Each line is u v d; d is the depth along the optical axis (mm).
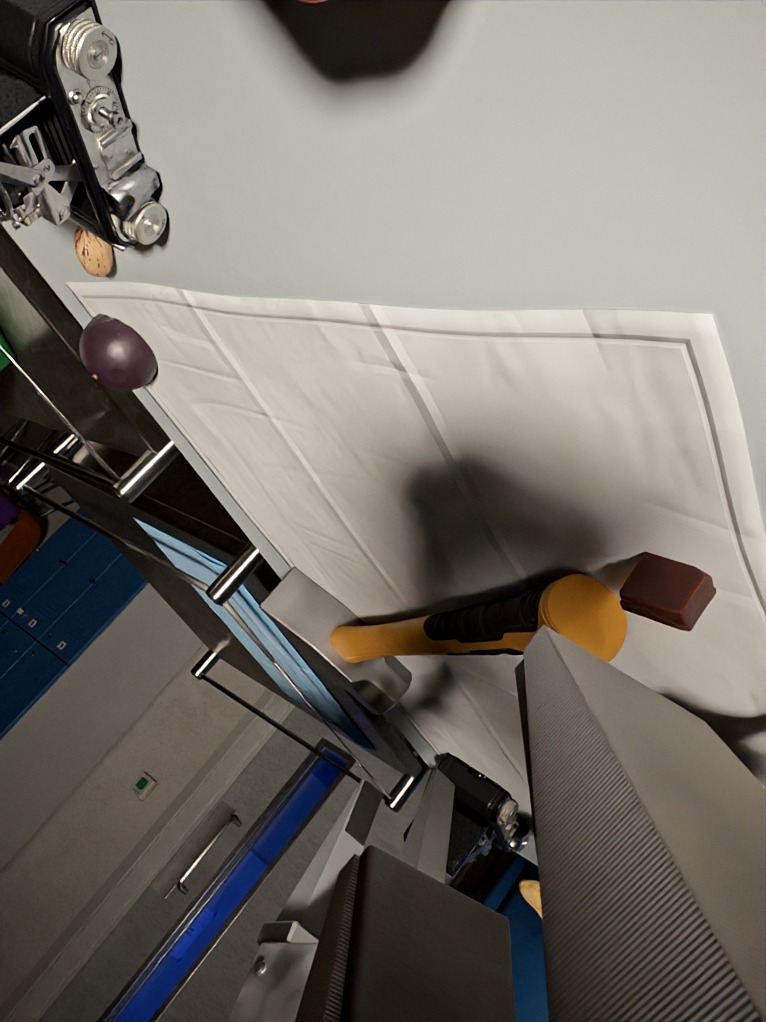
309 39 300
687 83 227
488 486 450
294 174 361
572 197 278
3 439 1005
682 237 263
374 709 776
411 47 275
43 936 3462
